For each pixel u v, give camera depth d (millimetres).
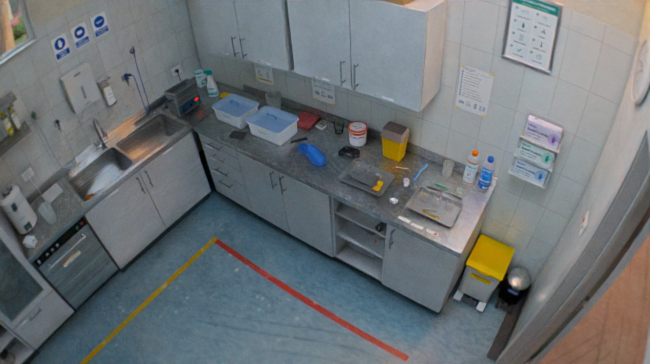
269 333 2709
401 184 2489
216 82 3708
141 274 3132
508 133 2131
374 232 2565
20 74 2139
